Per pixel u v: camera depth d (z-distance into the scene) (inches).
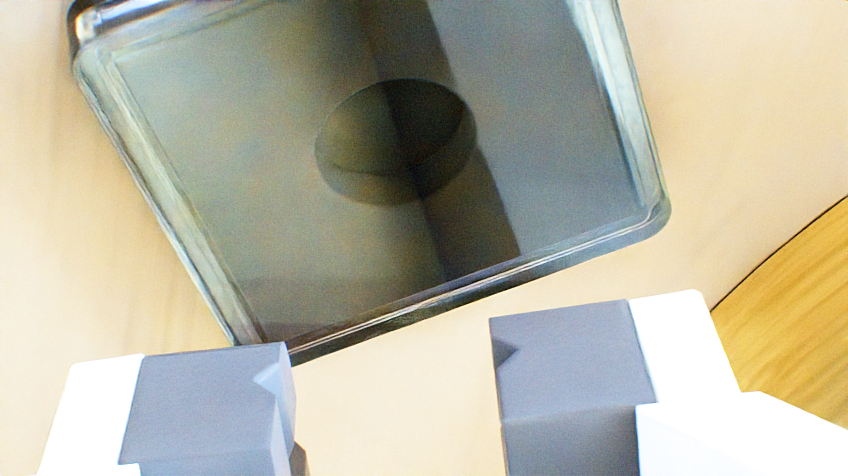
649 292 8.26
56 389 7.88
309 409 8.33
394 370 8.27
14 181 6.99
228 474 4.21
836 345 7.74
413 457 8.76
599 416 4.18
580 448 4.22
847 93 7.62
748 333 8.17
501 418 4.34
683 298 4.62
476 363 8.35
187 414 4.37
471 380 8.43
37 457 8.17
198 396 4.45
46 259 7.32
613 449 4.22
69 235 7.25
